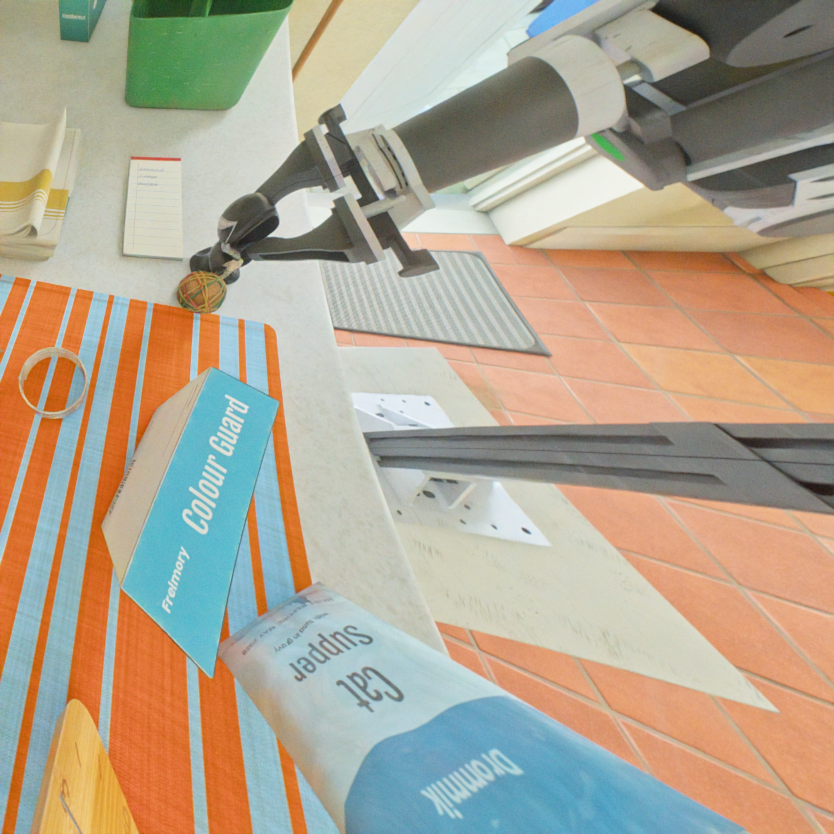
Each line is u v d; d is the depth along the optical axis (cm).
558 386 118.0
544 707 87.8
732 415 114.8
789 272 131.6
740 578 99.0
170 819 20.2
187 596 12.8
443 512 61.6
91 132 51.1
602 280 135.0
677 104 22.7
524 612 57.5
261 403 16.0
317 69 100.1
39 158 40.9
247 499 14.1
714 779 86.3
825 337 124.6
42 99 56.1
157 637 22.6
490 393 116.9
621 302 130.8
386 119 170.1
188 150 47.7
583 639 56.8
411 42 136.8
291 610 21.3
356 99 150.4
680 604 96.3
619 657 56.3
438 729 14.4
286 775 20.7
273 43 59.3
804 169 25.2
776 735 89.3
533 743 13.8
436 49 145.3
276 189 30.5
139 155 47.8
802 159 25.3
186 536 13.5
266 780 20.6
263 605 23.3
